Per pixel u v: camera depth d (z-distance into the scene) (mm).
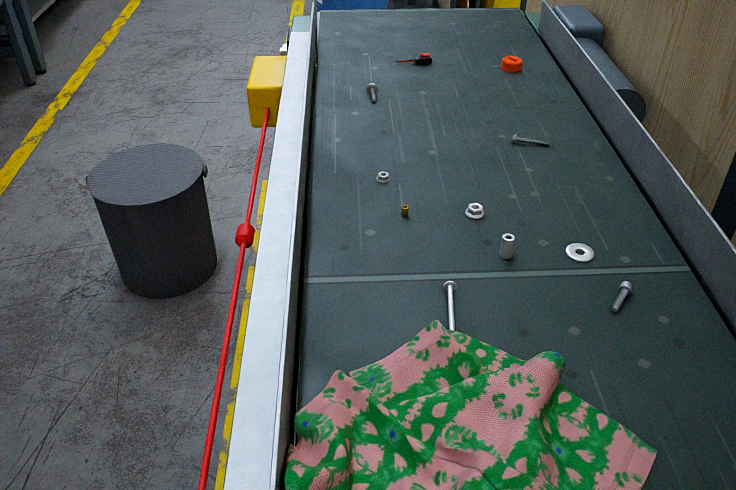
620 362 556
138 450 1459
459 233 699
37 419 1522
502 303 614
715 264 613
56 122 2698
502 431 484
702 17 909
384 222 715
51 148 2527
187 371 1643
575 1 1421
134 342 1720
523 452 459
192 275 1850
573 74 990
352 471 470
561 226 709
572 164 810
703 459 479
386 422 492
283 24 3580
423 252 674
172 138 2581
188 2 3897
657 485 463
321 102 944
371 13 1242
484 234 698
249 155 2474
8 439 1476
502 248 659
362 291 628
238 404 515
